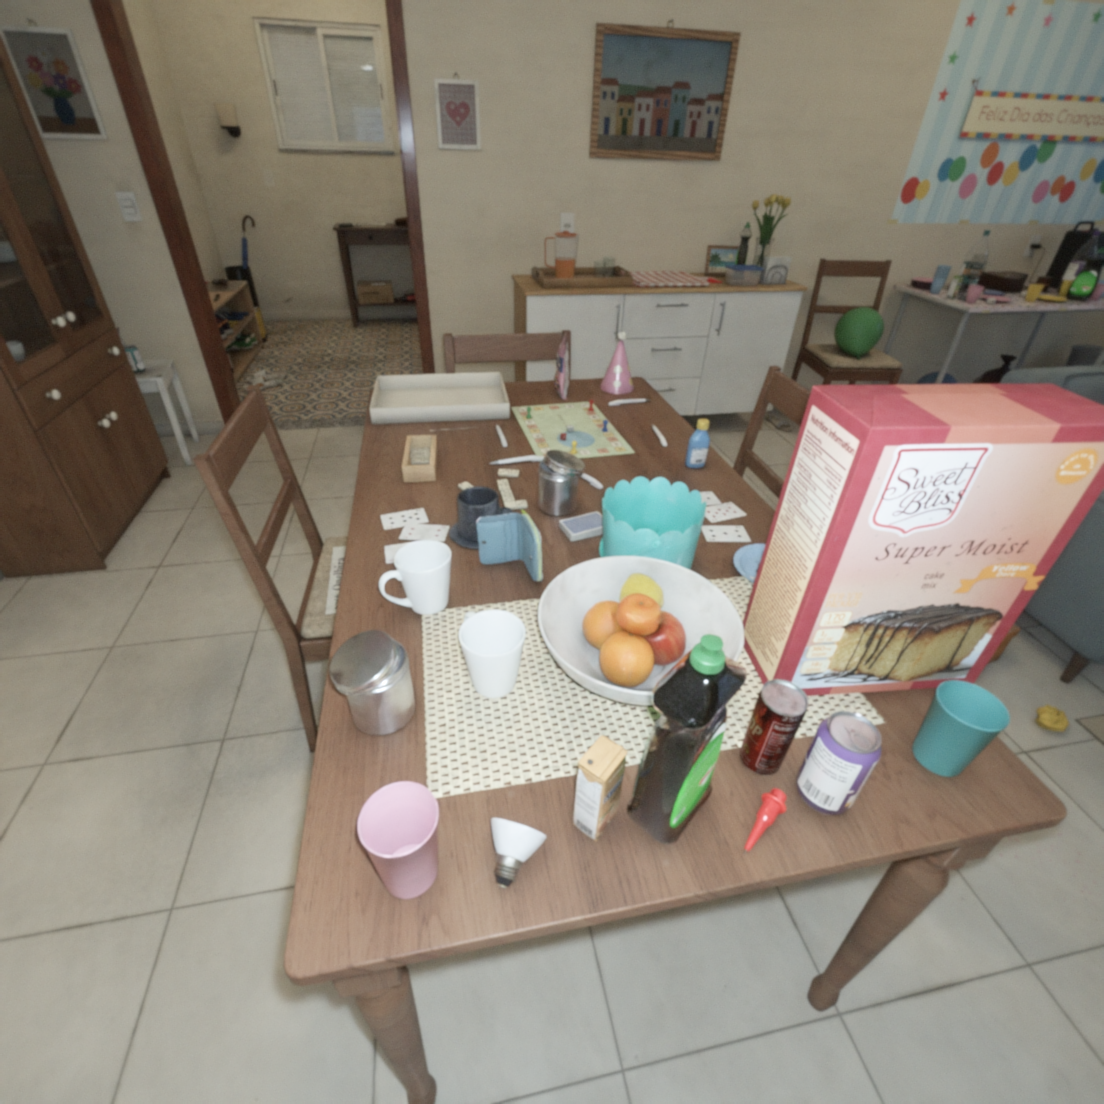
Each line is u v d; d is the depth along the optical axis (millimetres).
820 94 2920
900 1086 1059
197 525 2519
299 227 4934
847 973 1038
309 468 2976
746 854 641
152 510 2611
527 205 2947
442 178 2811
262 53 4300
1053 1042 1117
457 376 1811
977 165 3267
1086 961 1231
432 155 2751
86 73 2369
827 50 2820
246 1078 1047
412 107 2635
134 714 1695
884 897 898
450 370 1869
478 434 1544
